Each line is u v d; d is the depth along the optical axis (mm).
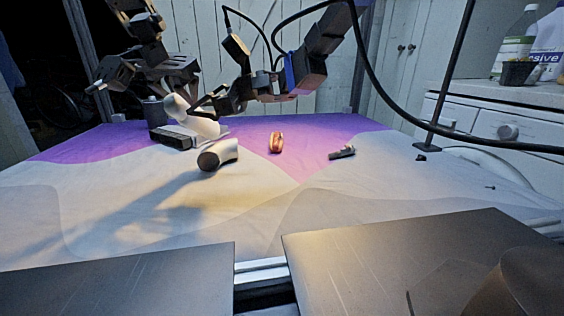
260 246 327
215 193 457
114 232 353
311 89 364
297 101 1362
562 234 322
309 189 472
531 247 184
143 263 259
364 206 418
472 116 757
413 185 489
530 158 617
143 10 4986
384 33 1352
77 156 630
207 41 1165
